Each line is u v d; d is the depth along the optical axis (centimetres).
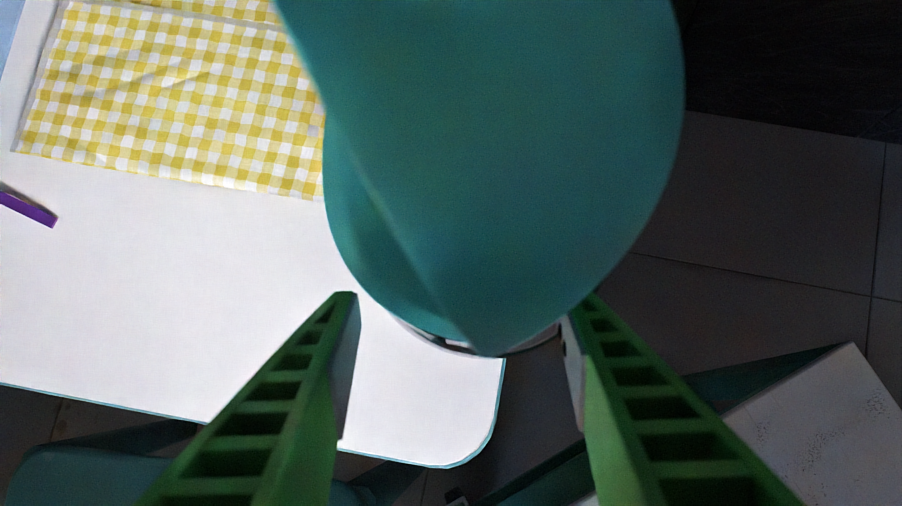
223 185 47.1
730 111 116.2
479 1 5.8
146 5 50.2
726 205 119.4
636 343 12.2
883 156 118.8
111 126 48.5
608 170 6.7
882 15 84.4
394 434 43.6
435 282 6.4
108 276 47.3
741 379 69.0
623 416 10.0
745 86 107.4
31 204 48.9
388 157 5.8
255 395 11.4
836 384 50.3
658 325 116.3
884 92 100.7
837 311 114.3
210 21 49.5
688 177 120.9
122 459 76.0
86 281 47.4
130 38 49.8
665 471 8.8
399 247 14.3
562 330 14.4
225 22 49.4
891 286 114.4
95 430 120.7
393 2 5.7
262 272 46.5
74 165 49.2
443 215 6.0
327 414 12.2
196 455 9.7
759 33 93.4
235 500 9.0
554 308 8.1
